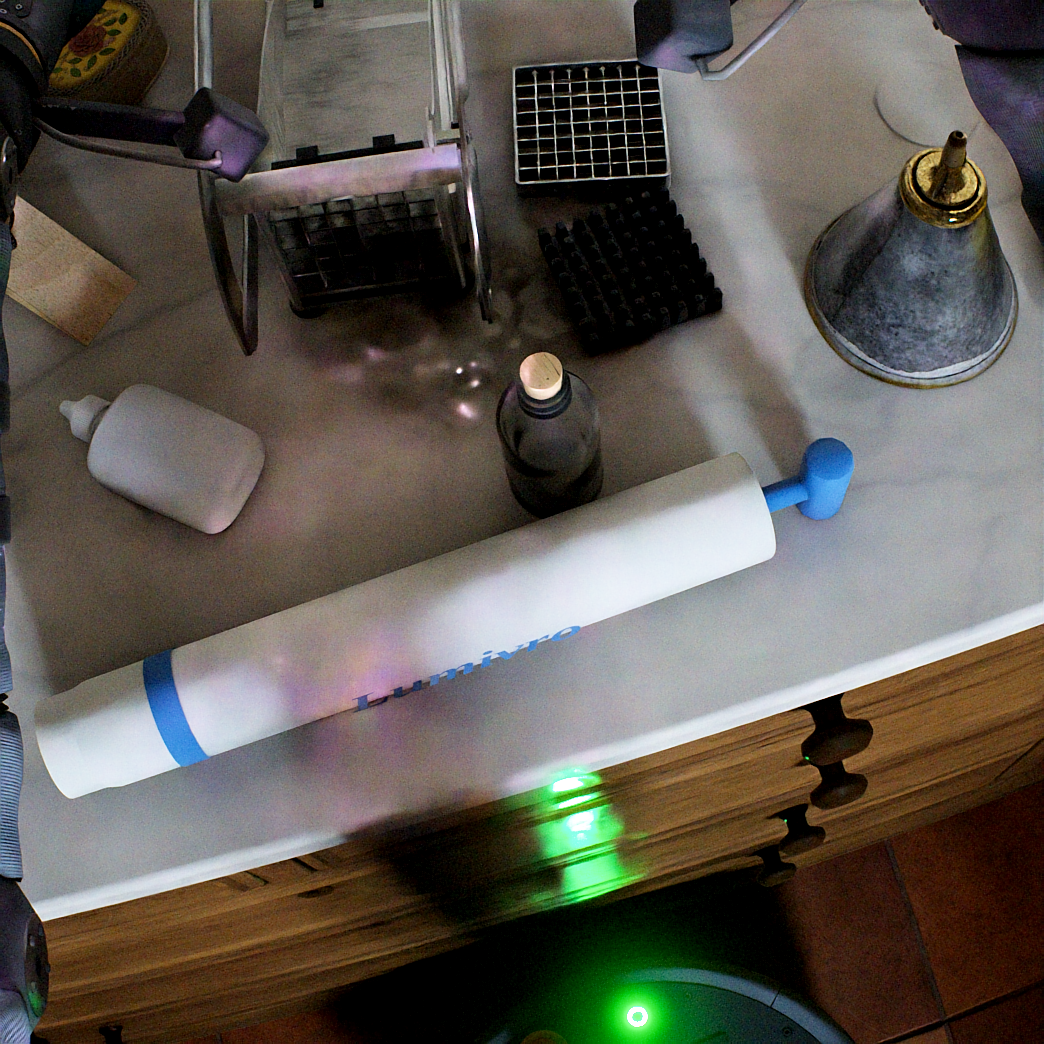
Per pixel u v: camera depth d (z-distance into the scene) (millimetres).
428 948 1224
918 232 548
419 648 541
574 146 663
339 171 530
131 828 564
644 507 549
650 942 1450
